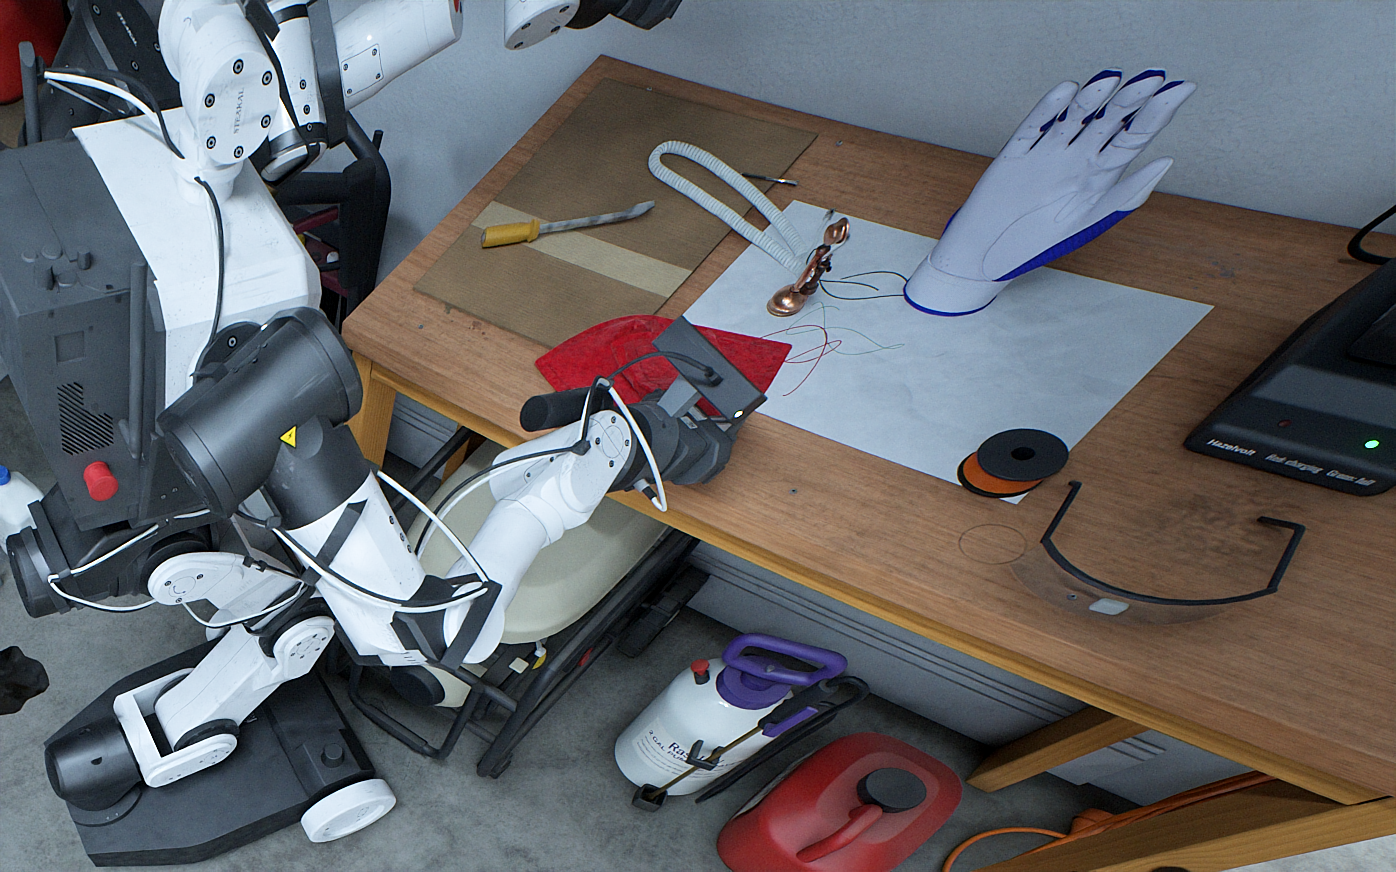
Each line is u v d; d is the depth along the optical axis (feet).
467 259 4.132
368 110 5.438
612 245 4.026
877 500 3.408
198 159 2.438
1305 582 3.105
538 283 4.017
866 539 3.356
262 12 2.211
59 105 2.893
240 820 5.654
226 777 5.786
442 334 4.019
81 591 3.594
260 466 2.333
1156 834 3.766
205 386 2.455
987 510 3.334
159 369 2.506
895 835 4.966
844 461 3.487
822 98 4.075
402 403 6.860
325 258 5.353
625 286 3.934
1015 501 3.329
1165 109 3.025
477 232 4.179
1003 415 3.459
